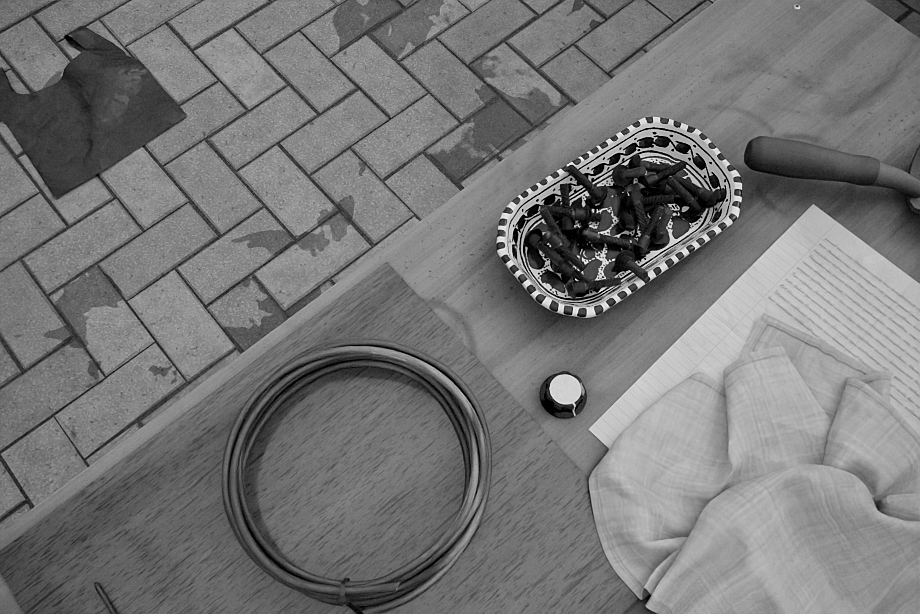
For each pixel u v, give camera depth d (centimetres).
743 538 56.9
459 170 168.5
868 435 60.7
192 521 61.0
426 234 71.1
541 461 62.8
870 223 71.4
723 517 57.4
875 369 65.8
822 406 64.4
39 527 60.9
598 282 66.2
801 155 69.1
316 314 67.9
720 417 64.0
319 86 177.4
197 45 182.4
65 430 146.5
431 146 171.4
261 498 61.7
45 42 182.6
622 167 71.6
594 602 58.6
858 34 80.0
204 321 154.9
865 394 62.9
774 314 67.8
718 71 78.3
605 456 61.7
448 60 180.2
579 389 63.5
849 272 69.4
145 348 153.0
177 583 59.2
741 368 64.1
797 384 64.2
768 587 55.7
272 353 66.5
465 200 72.5
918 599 56.0
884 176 69.7
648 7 186.1
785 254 70.1
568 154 74.5
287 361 66.2
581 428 64.0
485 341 67.0
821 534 58.1
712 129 75.5
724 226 67.3
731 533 57.1
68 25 184.6
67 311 155.8
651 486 61.4
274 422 64.1
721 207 69.5
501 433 63.7
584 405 64.5
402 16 185.5
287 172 168.5
